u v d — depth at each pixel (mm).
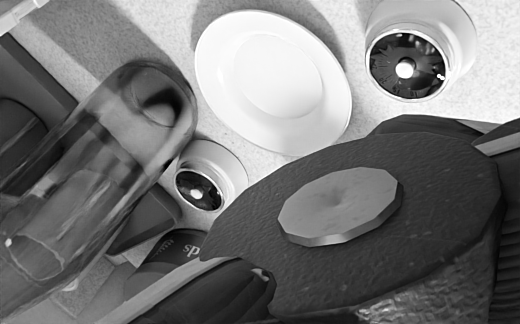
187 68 508
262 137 496
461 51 371
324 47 412
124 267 807
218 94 488
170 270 610
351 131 472
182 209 640
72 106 594
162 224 665
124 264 808
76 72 575
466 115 419
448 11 369
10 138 578
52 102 615
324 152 52
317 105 464
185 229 654
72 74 580
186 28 481
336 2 408
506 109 403
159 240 671
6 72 618
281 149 494
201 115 536
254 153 537
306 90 460
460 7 373
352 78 441
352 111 460
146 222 680
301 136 478
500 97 399
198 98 525
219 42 454
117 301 786
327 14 417
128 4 492
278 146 494
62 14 534
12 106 632
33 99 627
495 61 385
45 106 625
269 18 419
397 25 372
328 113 451
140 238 694
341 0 406
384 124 88
